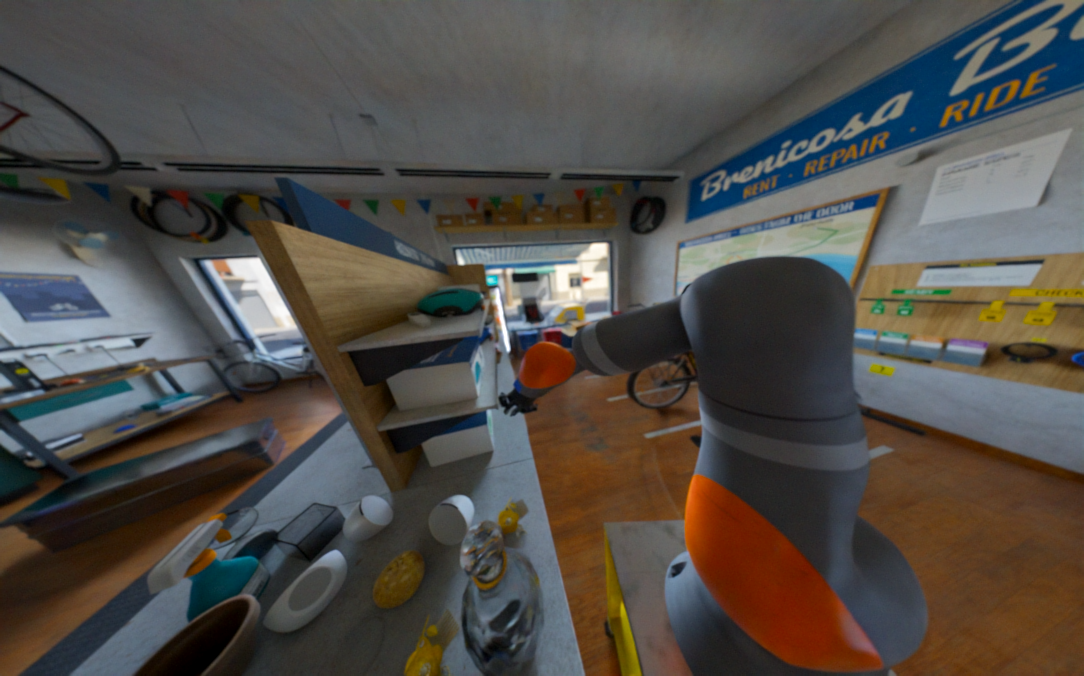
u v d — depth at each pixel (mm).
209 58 1217
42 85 1285
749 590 209
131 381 2284
